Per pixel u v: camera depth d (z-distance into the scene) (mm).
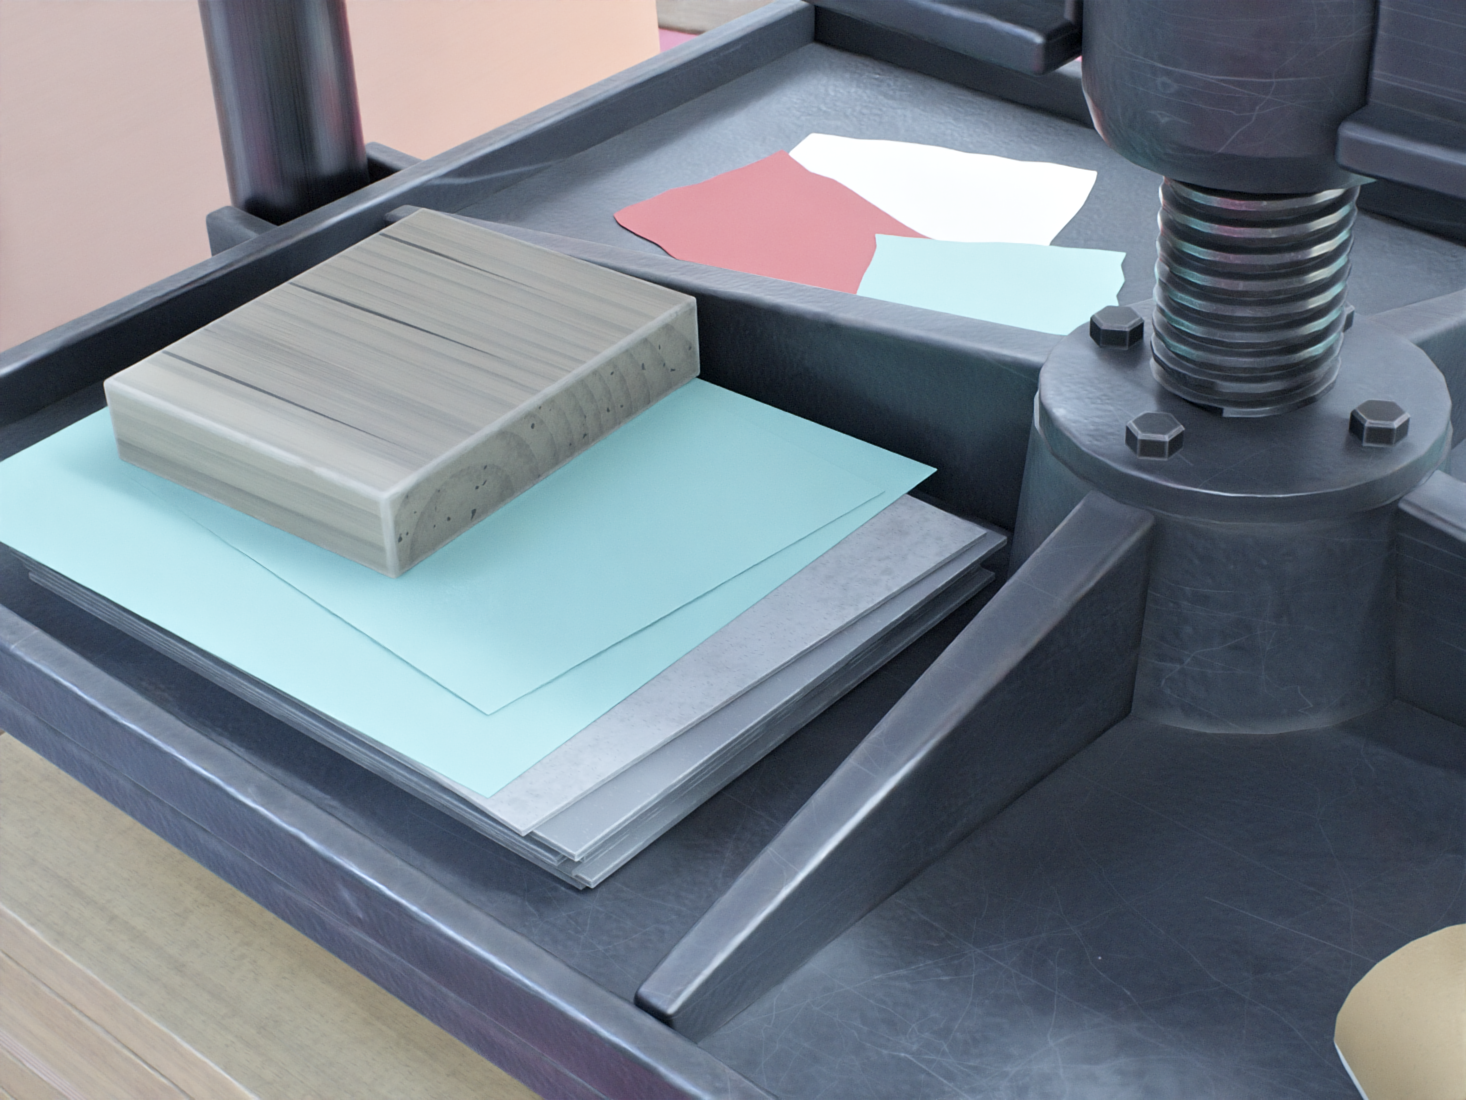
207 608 764
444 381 810
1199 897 670
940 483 831
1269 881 675
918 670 758
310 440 783
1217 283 696
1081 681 707
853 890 659
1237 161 650
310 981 831
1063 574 695
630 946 663
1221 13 629
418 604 760
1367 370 743
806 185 1029
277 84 976
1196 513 700
